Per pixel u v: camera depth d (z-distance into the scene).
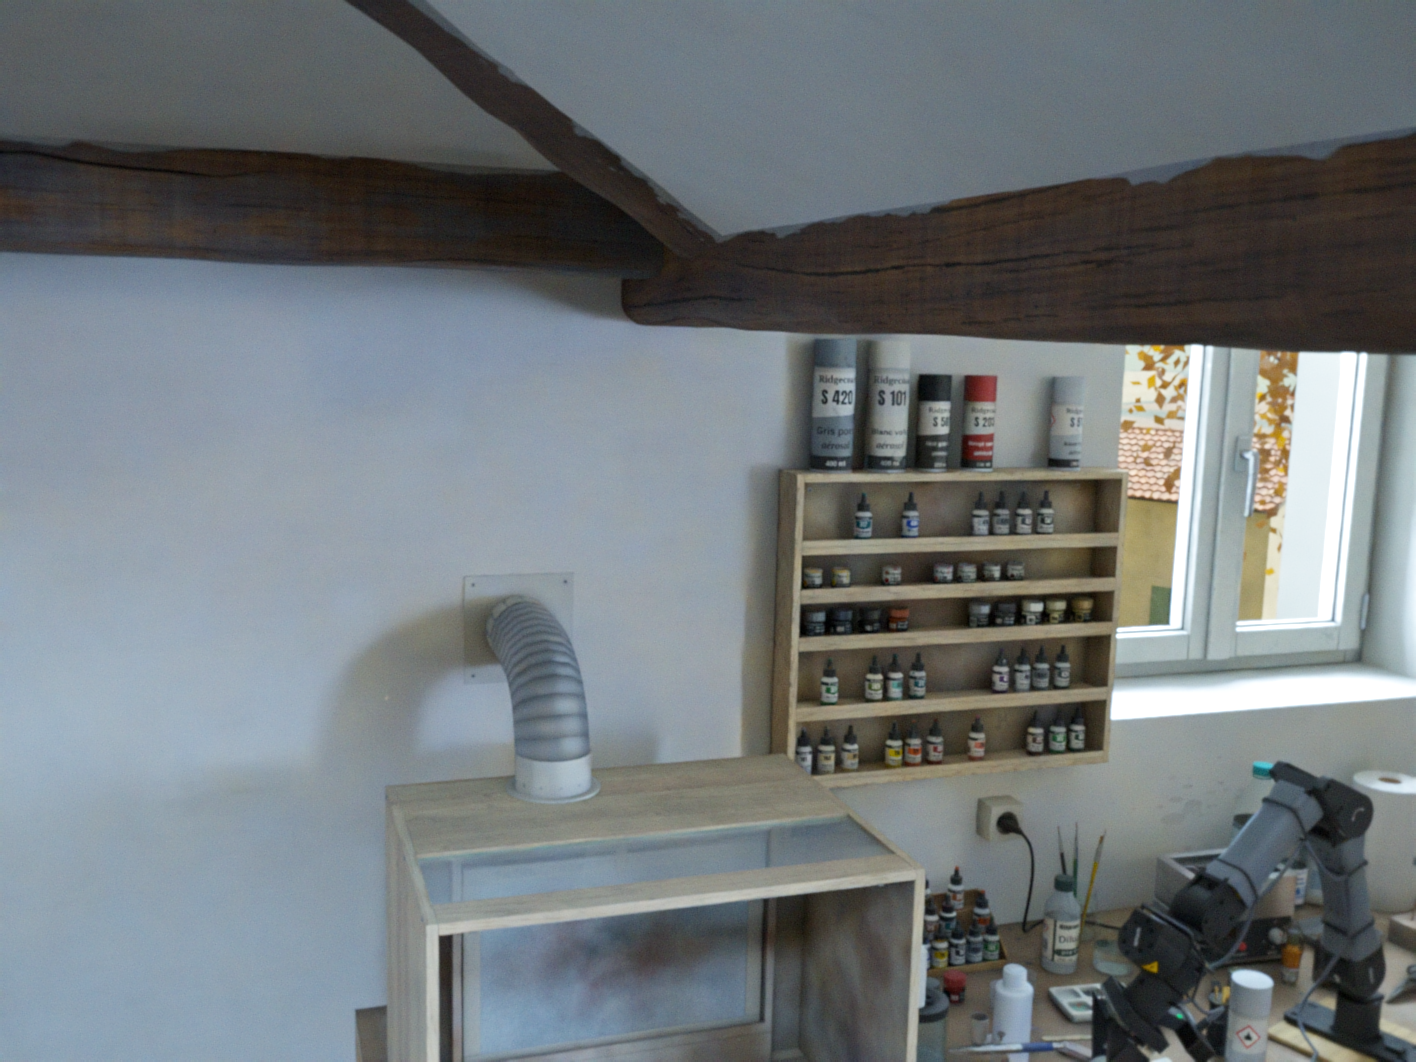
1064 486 2.264
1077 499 2.276
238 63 1.383
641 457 2.027
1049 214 0.926
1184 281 0.793
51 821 1.836
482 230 1.697
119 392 1.784
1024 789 2.335
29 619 1.790
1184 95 0.702
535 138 1.339
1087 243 0.885
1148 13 0.630
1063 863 2.310
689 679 2.105
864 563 2.166
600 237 1.745
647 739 2.097
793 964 1.890
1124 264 0.847
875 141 0.982
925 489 2.181
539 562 2.000
